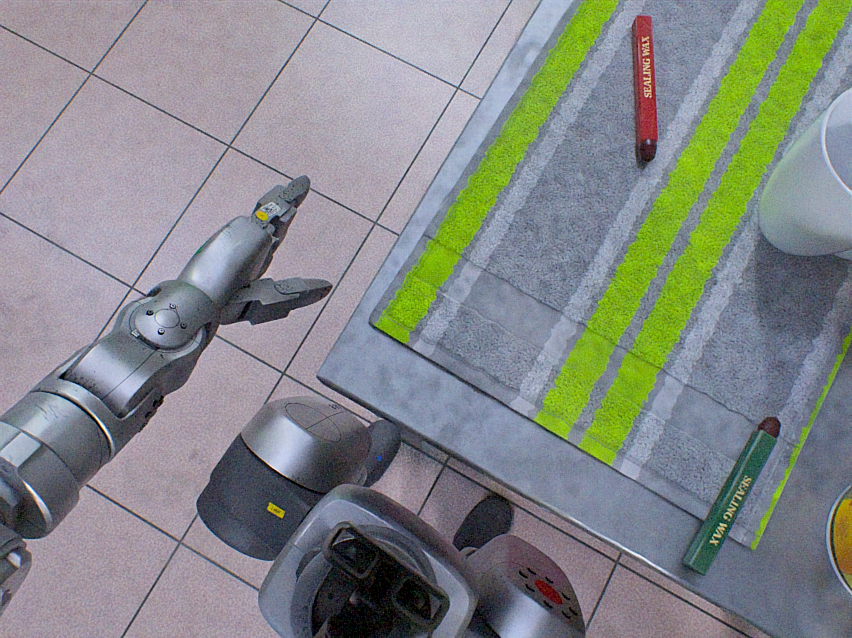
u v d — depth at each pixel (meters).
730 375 0.428
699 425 0.420
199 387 1.252
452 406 0.427
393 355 0.435
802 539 0.408
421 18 1.444
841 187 0.351
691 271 0.444
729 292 0.441
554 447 0.421
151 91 1.400
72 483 0.358
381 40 1.431
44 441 0.354
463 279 0.442
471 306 0.438
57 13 1.445
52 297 1.293
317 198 1.344
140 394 0.403
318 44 1.428
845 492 0.410
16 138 1.374
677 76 0.479
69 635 1.150
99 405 0.382
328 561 0.399
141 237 1.323
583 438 0.418
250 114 1.388
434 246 0.448
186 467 1.218
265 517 0.508
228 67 1.414
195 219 1.332
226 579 1.172
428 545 0.462
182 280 0.478
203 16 1.444
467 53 1.424
